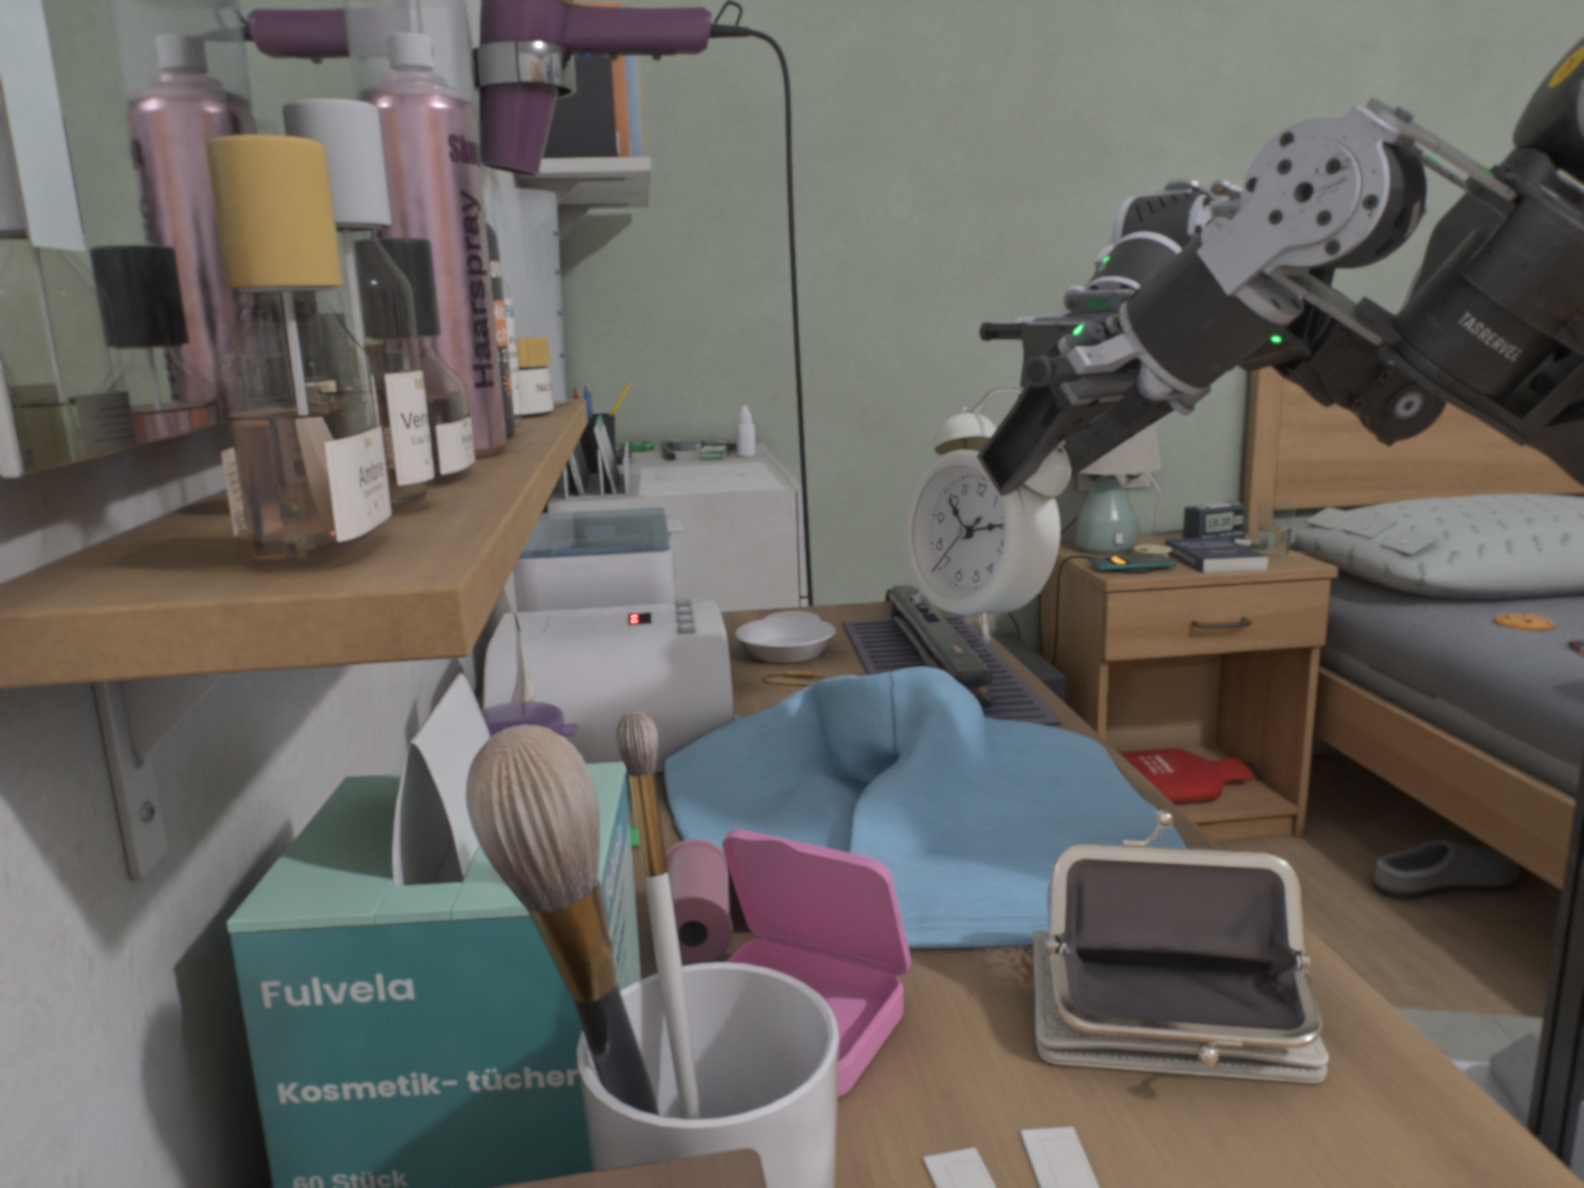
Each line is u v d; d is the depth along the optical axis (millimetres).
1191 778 2284
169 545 326
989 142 2233
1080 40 2208
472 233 485
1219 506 2302
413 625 265
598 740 746
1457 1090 435
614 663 760
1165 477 2445
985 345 2328
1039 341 707
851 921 494
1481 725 1828
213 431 432
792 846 474
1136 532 2271
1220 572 2086
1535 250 427
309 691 529
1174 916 484
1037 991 490
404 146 464
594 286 2207
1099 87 2233
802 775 724
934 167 2231
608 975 310
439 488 419
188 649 260
